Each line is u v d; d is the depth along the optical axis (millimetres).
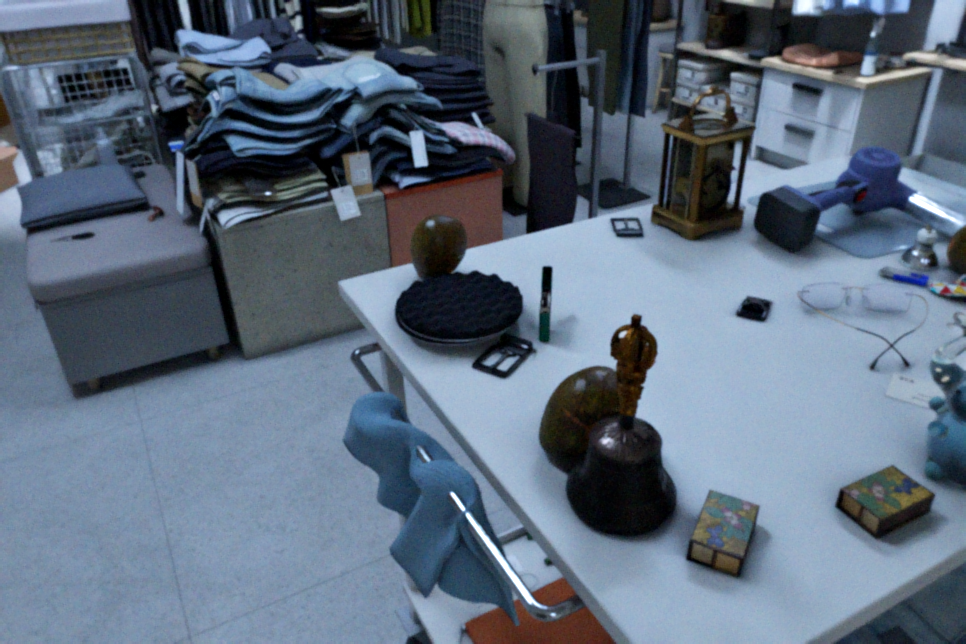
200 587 1597
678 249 1071
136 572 1637
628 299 949
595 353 843
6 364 2372
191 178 2160
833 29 3737
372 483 1860
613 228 1131
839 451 691
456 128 2537
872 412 739
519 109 3122
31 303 2720
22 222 2227
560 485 662
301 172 2262
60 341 2091
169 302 2189
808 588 560
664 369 813
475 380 804
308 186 2239
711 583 567
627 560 588
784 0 3757
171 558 1670
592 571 579
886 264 1014
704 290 964
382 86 2222
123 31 2621
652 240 1099
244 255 2201
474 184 2470
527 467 683
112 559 1670
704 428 725
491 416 749
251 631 1500
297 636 1487
